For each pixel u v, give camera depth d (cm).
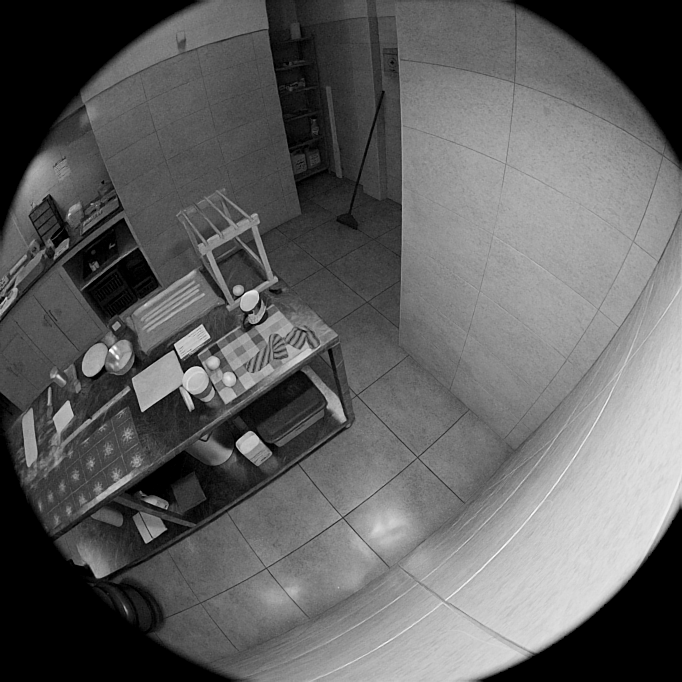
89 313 220.0
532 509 34.2
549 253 91.6
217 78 177.6
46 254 170.8
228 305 130.1
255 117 223.4
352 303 245.4
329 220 312.2
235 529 154.0
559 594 11.1
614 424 28.0
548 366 117.9
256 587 132.7
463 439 178.5
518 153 79.0
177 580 130.5
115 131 152.2
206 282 139.8
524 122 70.1
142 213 211.9
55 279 178.4
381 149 283.5
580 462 31.0
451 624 19.0
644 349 33.9
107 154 159.4
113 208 197.5
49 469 86.8
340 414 175.4
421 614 28.0
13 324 157.5
